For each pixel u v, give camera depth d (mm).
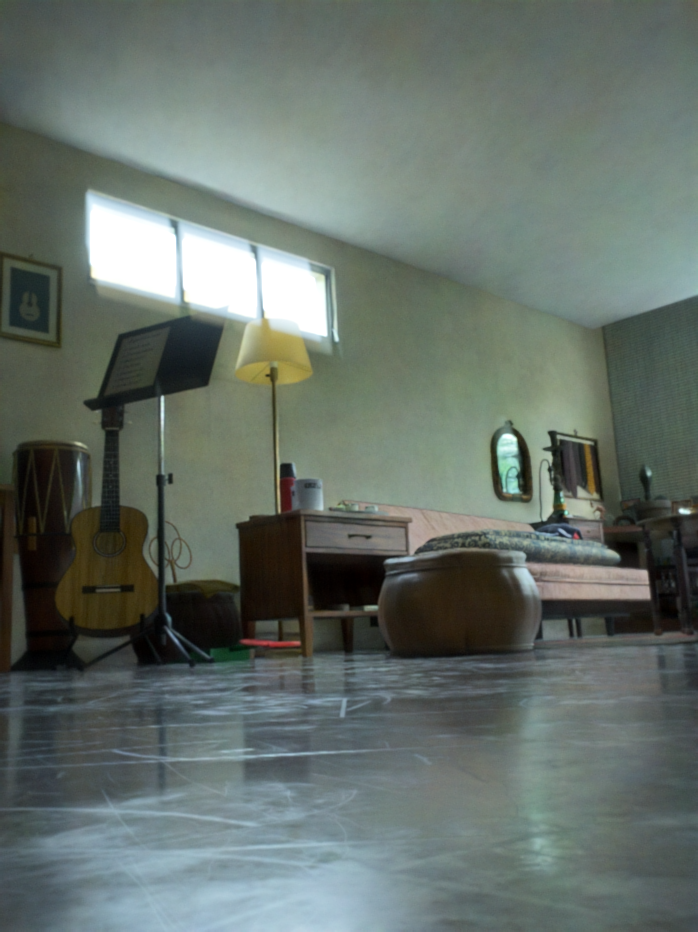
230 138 4287
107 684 1555
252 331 4188
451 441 5818
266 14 3454
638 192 5024
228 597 3726
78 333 4132
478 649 2341
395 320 5658
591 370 7167
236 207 4926
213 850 251
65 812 323
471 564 2384
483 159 4591
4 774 436
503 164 4650
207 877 222
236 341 4756
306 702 843
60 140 4233
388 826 272
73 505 3570
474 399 6063
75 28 3479
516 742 461
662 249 5805
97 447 4093
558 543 4429
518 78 3933
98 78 3789
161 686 1361
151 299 4431
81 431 4053
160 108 4021
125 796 352
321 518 3427
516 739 474
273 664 2410
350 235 5380
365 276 5542
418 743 478
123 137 4234
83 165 4313
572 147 4519
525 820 271
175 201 4649
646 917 175
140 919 190
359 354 5379
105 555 3178
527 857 226
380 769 390
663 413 6894
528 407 6478
